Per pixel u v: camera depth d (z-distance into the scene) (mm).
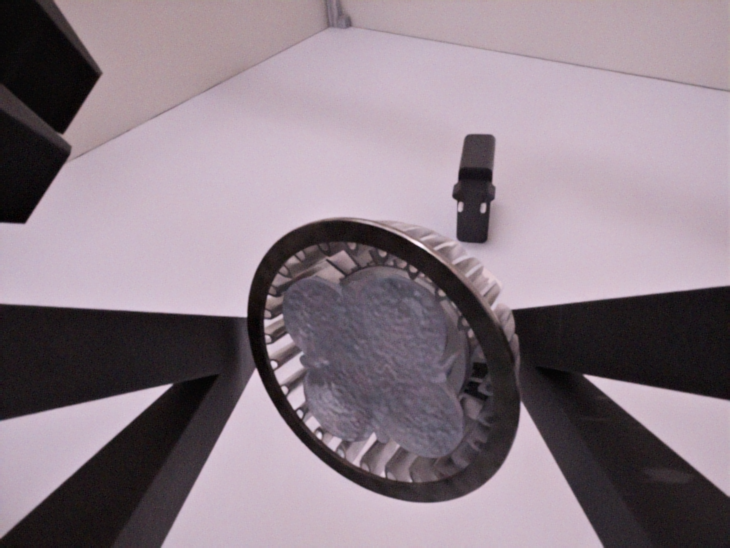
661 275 444
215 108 768
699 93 663
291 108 744
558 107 672
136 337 61
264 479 346
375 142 652
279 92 787
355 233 74
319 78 811
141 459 68
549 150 601
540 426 82
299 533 319
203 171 641
